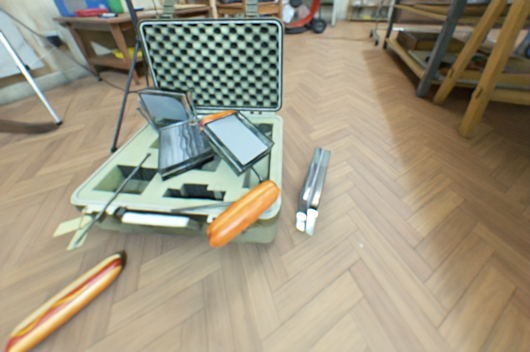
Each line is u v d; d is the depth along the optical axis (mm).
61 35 1145
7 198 513
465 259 377
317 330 302
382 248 396
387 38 1678
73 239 422
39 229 443
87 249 406
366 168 576
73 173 582
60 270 375
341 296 335
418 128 736
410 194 500
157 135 551
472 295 333
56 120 797
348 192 508
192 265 378
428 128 735
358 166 583
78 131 764
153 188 399
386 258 382
